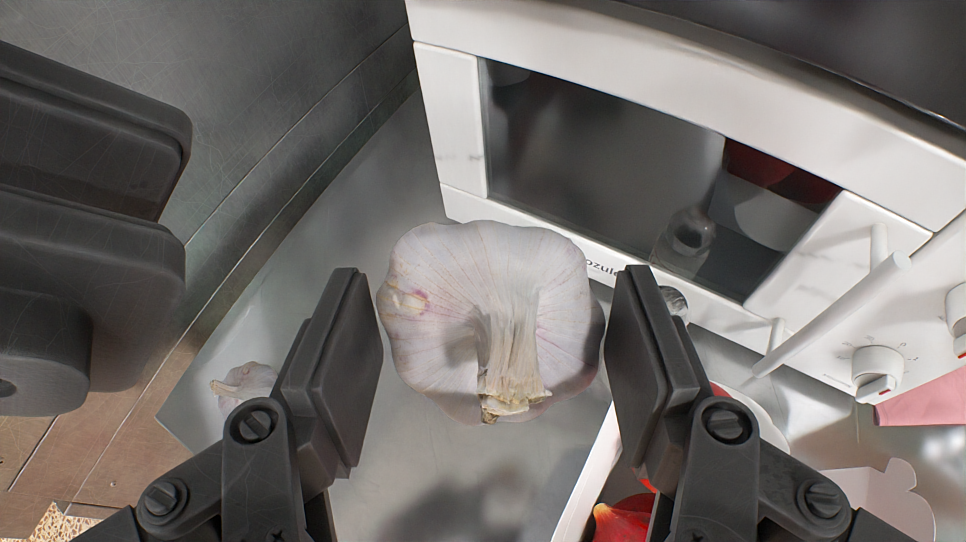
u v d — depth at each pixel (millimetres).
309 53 440
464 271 101
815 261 255
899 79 140
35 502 301
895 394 305
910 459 321
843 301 216
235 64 364
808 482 64
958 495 298
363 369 104
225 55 350
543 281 99
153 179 51
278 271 451
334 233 472
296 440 76
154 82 300
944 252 194
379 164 519
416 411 376
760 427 273
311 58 446
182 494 65
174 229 375
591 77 240
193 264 412
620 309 104
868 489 190
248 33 360
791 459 69
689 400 76
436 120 337
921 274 213
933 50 124
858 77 149
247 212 456
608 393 376
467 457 355
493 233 107
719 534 55
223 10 326
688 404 77
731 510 58
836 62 150
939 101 136
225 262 453
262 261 508
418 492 342
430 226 116
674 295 311
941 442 324
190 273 412
